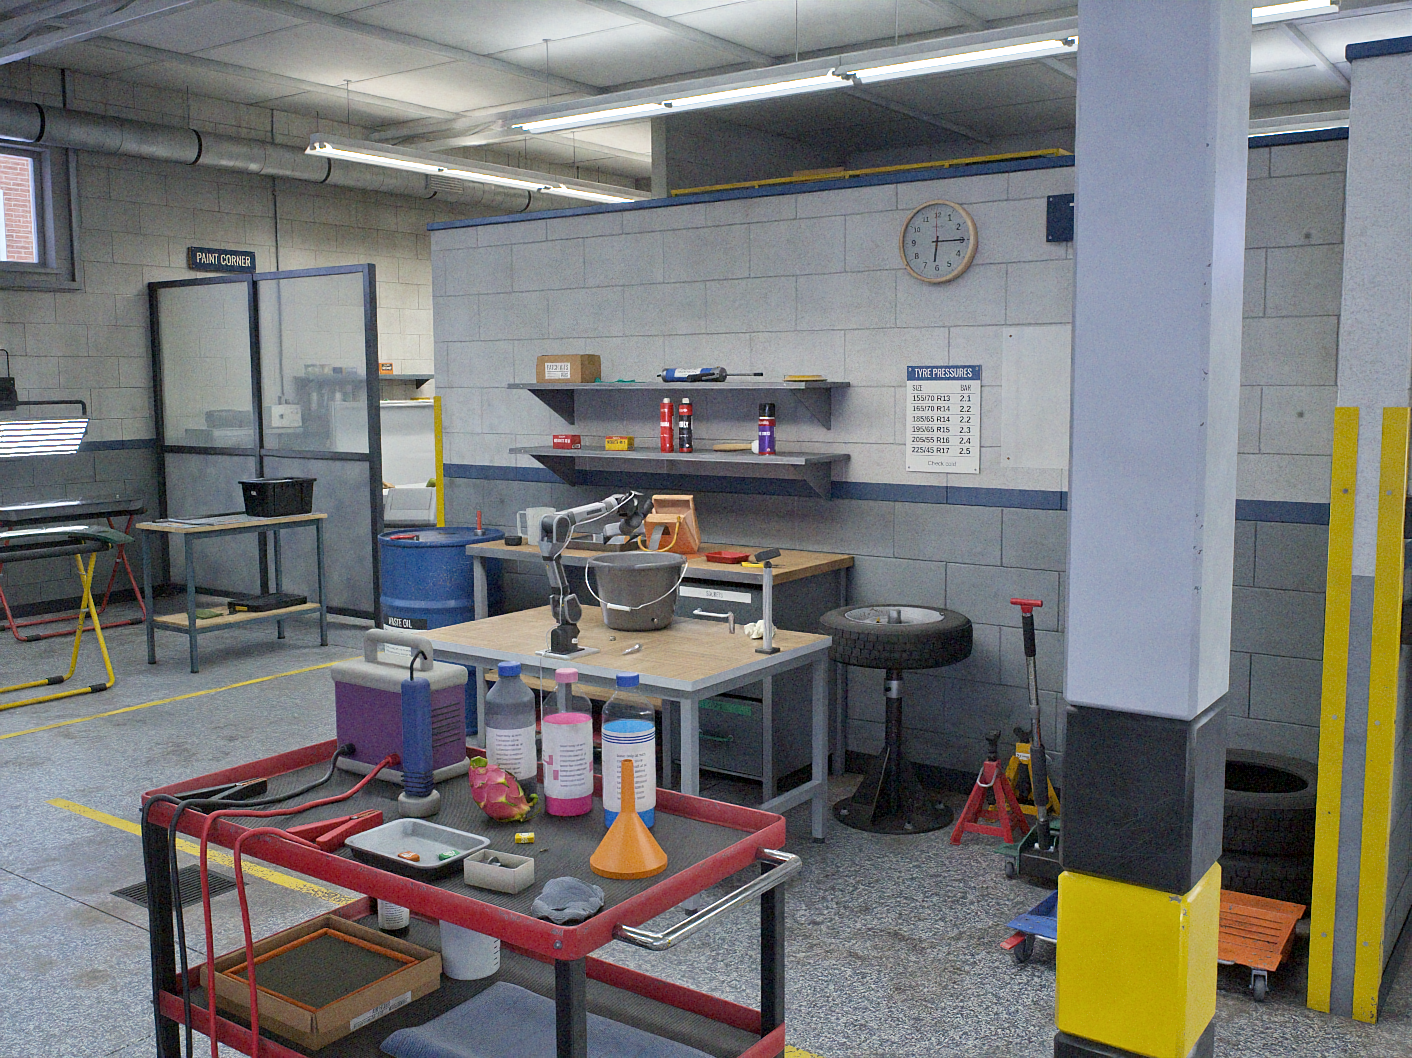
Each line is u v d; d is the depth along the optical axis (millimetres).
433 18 7693
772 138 11416
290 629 8353
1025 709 4795
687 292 5499
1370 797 3128
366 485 8302
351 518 8416
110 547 6746
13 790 5072
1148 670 1434
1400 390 3016
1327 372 4105
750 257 5308
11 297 8656
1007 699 4832
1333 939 3207
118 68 8836
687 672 3867
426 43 8179
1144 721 1444
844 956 3575
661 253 5559
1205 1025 1531
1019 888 4042
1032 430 4681
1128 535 1433
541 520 4072
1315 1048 3060
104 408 9232
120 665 7315
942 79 9362
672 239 5519
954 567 4907
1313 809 3757
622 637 4398
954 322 4817
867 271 5008
